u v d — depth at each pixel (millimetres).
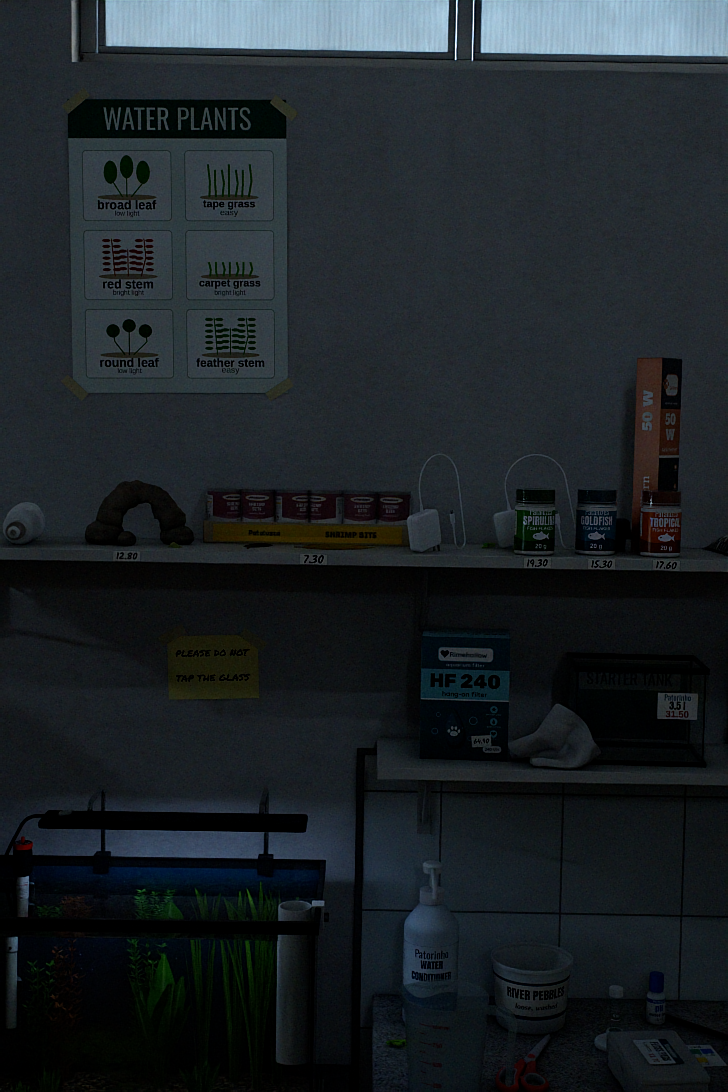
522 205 2391
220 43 2436
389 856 2474
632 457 2425
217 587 2443
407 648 2452
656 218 2392
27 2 2365
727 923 2483
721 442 2422
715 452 2424
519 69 2426
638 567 2214
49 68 2373
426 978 2332
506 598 2444
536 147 2383
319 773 2469
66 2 2365
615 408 2418
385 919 2483
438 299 2403
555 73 2373
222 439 2423
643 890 2479
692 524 2434
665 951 2487
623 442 2423
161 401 2418
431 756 2303
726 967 2489
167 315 2404
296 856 2481
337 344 2410
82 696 2459
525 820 2469
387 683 2457
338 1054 2510
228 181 2386
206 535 2361
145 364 2411
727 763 2311
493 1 2430
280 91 2376
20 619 2448
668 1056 2126
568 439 2422
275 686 2457
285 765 2468
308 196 2390
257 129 2379
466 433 2422
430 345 2410
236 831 2243
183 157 2383
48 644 2452
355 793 2472
